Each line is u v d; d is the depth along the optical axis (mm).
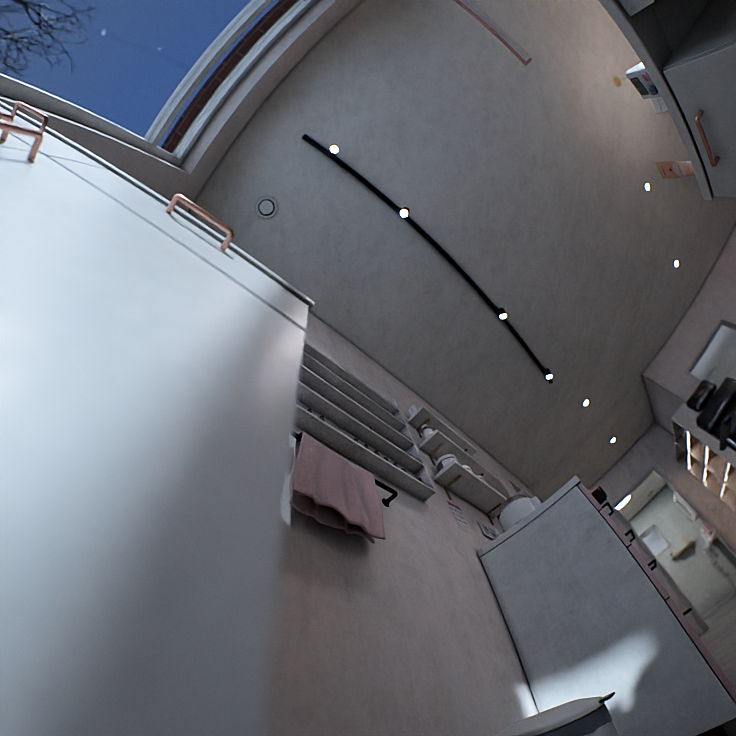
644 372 2424
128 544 66
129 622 50
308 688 296
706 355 2297
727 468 1225
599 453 2989
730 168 180
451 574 738
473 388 2547
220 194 1872
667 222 1667
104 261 166
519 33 1150
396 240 2015
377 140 1698
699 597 1878
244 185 1849
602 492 1014
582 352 2363
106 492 73
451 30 1235
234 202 1901
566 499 767
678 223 1641
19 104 263
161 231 296
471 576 791
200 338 179
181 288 216
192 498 92
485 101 1492
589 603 504
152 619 54
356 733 257
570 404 2633
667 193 1533
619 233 1817
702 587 1924
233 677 53
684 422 1760
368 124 1648
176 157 1425
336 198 1893
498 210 1868
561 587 606
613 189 1647
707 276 1820
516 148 1634
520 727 219
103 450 82
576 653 436
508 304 2194
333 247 2049
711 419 886
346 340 2330
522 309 2207
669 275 1911
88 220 194
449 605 617
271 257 2083
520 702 409
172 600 62
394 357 2423
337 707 286
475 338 2336
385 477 952
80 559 54
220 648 58
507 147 1640
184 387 134
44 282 112
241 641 63
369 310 2254
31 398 73
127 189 351
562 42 1104
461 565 811
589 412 2686
